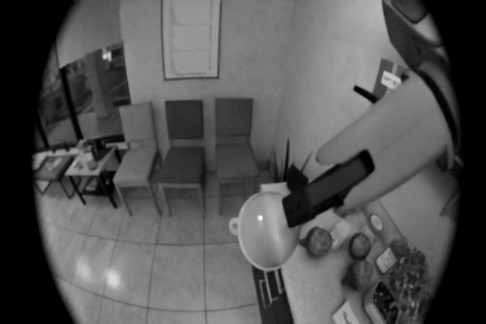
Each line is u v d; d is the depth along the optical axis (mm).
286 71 1554
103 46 987
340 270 436
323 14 838
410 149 53
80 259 819
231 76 1526
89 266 830
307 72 1163
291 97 1489
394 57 412
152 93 1405
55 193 1140
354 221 595
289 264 460
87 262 843
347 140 88
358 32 587
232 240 1434
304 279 421
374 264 434
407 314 168
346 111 782
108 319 620
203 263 1226
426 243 284
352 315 306
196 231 1444
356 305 337
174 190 1773
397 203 456
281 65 1556
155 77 1331
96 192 1274
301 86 1281
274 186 721
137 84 1303
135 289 897
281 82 1660
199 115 1467
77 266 756
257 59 1481
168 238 1326
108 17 863
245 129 1680
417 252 229
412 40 55
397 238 424
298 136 1395
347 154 87
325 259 471
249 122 1660
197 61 1364
